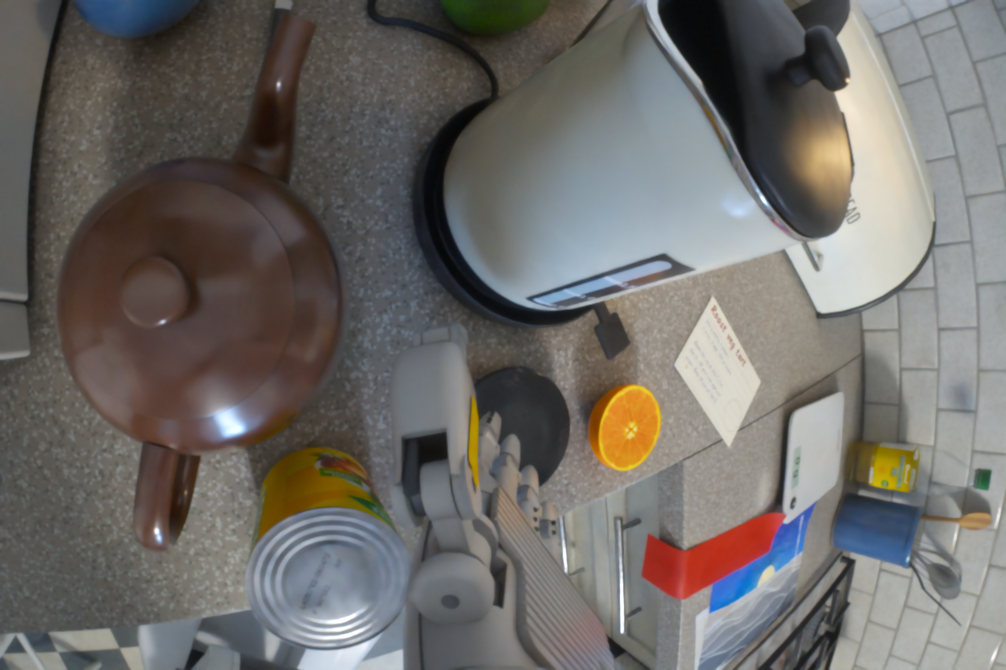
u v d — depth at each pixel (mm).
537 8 286
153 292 99
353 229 266
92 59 183
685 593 404
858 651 616
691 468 406
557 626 91
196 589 206
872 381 654
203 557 211
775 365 491
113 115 194
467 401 101
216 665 408
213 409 129
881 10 450
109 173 195
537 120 172
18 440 161
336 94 262
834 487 606
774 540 497
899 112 380
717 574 432
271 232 140
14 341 145
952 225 486
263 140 182
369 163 272
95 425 188
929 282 539
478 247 245
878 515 545
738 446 448
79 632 691
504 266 240
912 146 399
